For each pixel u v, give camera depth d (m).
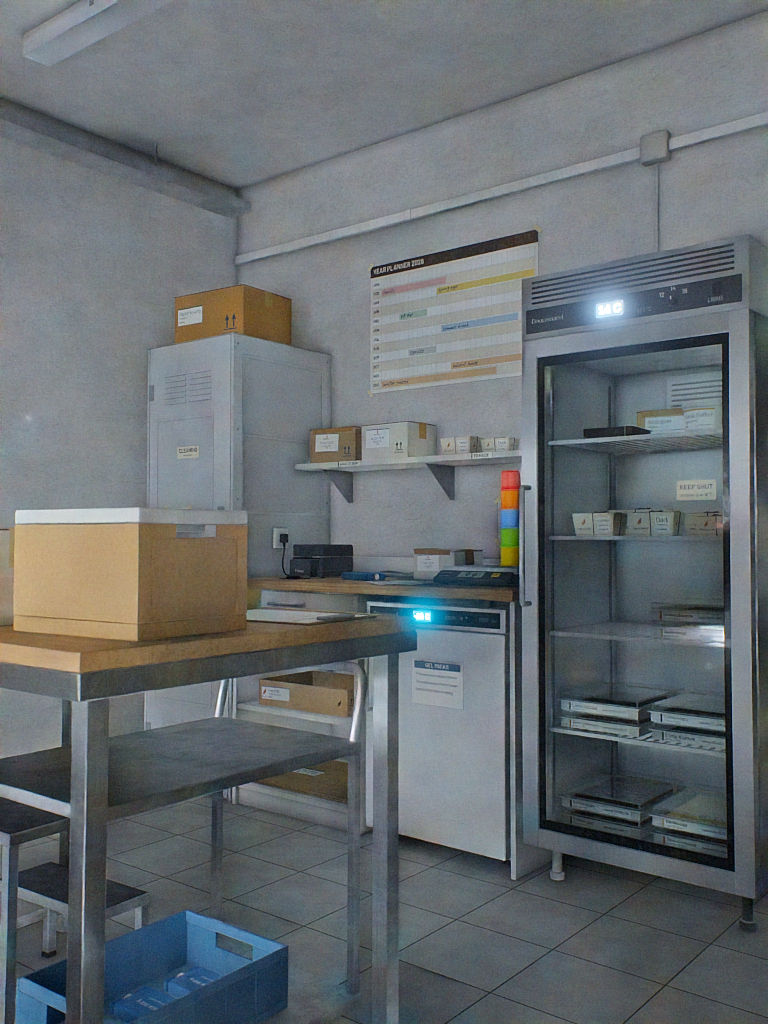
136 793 1.565
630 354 2.782
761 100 3.190
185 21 3.245
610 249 3.513
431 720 3.214
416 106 3.862
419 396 4.045
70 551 1.587
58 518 1.607
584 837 2.839
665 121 3.394
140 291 4.309
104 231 4.167
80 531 1.574
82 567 1.569
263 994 1.844
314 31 3.301
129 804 1.520
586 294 2.862
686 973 2.361
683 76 3.358
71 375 4.026
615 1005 2.197
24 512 1.661
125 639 1.506
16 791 1.606
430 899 2.821
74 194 4.056
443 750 3.181
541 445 2.958
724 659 2.593
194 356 4.047
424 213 4.018
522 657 2.971
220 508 3.921
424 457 3.698
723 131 3.239
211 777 1.667
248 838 3.384
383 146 4.200
